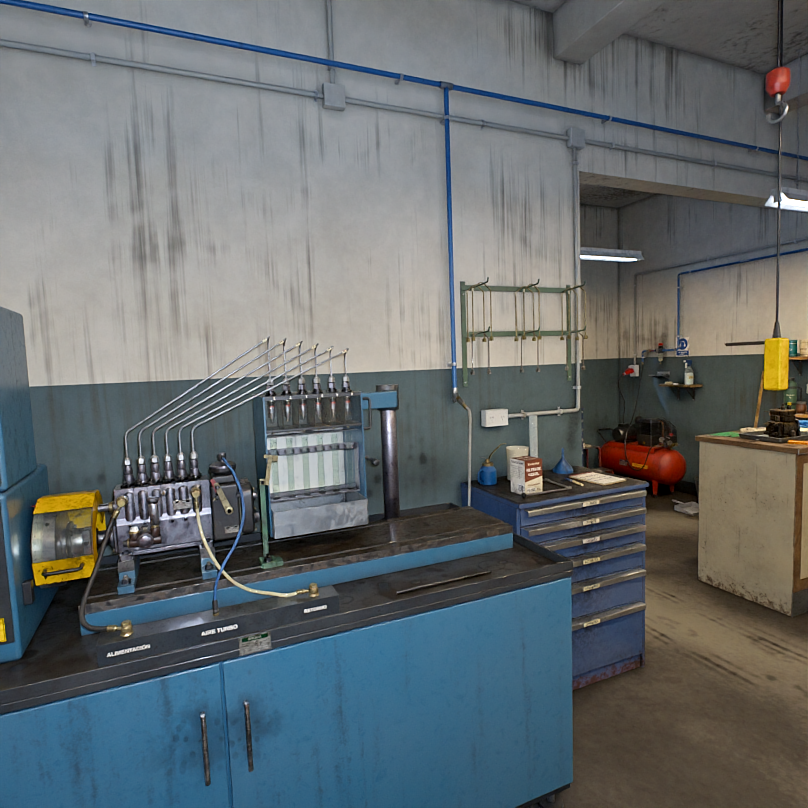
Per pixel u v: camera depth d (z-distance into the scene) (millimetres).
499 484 2468
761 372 4763
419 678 1452
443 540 1741
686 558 3800
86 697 1127
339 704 1362
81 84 1849
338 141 2226
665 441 5325
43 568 1308
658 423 5558
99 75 1869
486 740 1555
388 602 1400
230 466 1499
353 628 1363
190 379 2051
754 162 3276
